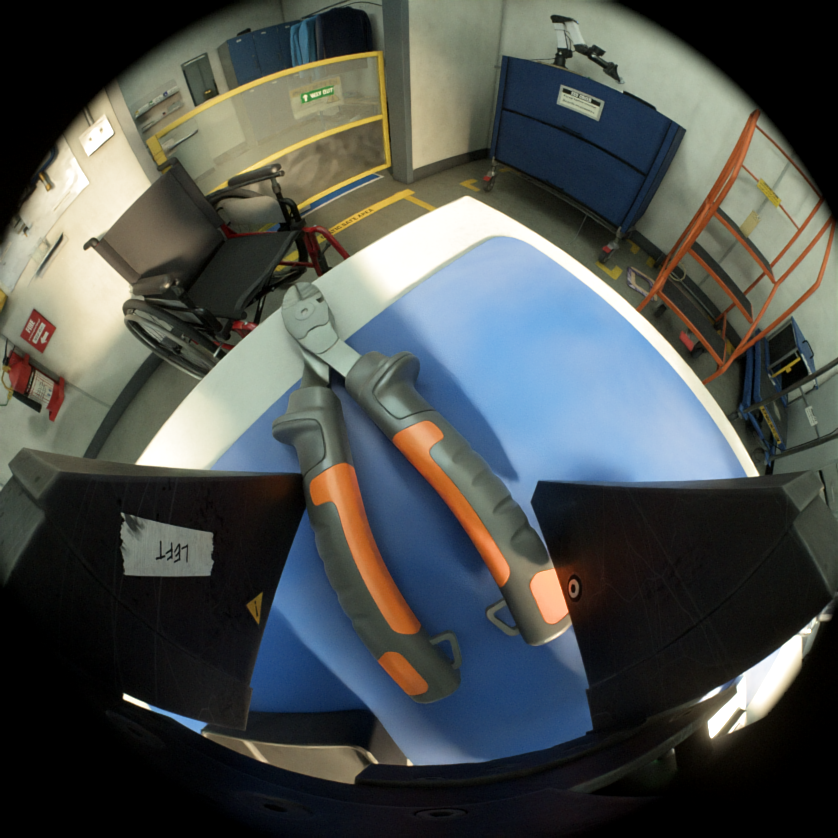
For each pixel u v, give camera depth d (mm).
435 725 79
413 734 77
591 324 140
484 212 173
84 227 366
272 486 74
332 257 1343
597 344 136
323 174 1284
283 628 95
